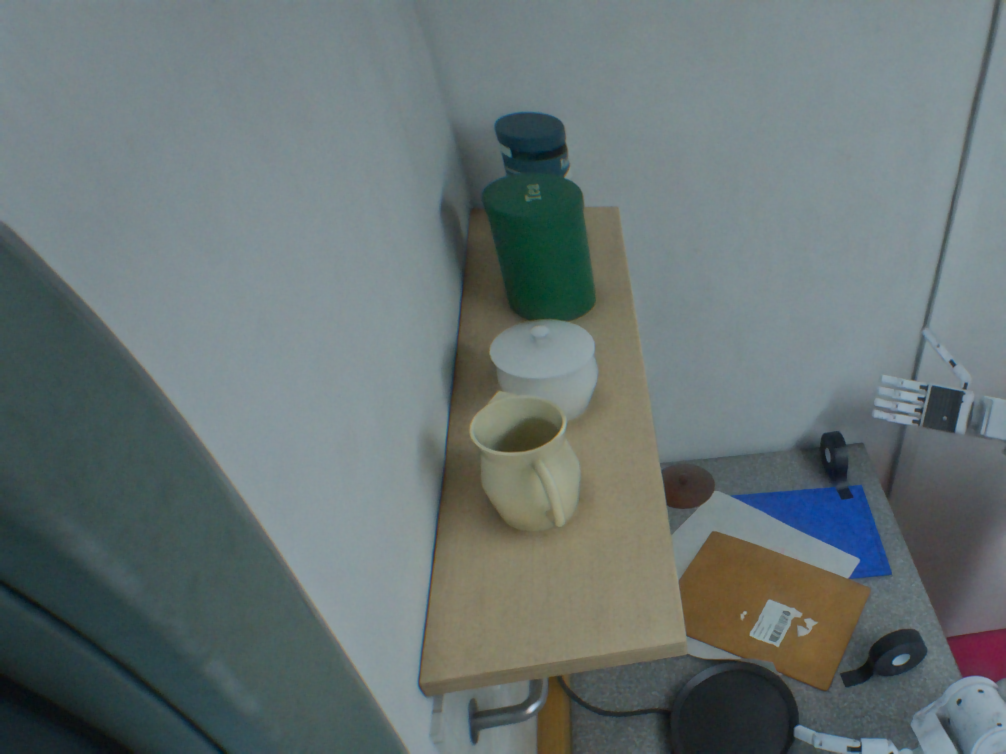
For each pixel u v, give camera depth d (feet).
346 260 1.705
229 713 0.953
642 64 3.204
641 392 2.603
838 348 4.455
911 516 6.050
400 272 2.118
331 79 1.825
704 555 4.237
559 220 2.579
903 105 3.558
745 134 3.488
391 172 2.180
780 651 3.848
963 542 6.464
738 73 3.306
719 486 4.638
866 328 4.399
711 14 3.136
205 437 1.068
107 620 0.808
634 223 3.663
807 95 3.431
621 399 2.570
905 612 4.092
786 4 3.170
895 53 3.394
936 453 5.582
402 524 1.846
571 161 3.408
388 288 1.985
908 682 3.801
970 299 4.659
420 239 2.397
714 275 3.945
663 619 1.979
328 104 1.769
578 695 3.627
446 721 1.941
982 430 4.260
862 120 3.562
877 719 3.651
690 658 3.803
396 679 1.681
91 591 0.778
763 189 3.685
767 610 4.011
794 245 3.927
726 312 4.115
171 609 0.832
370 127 2.052
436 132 2.888
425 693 1.848
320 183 1.628
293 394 1.345
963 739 2.930
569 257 2.691
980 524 6.333
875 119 3.573
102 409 0.783
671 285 3.932
